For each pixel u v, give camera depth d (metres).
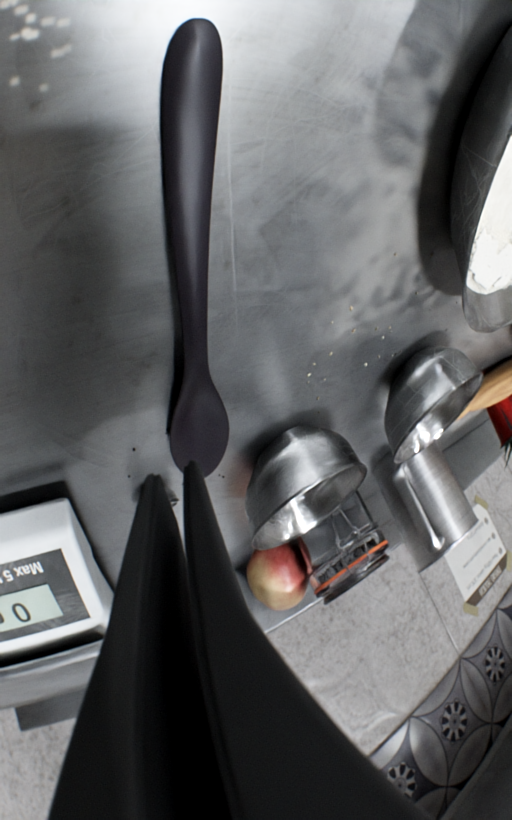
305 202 0.122
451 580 0.623
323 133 0.104
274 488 0.209
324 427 0.278
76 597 0.137
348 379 0.244
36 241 0.067
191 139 0.074
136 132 0.069
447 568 0.635
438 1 0.080
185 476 0.055
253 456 0.243
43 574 0.117
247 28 0.066
